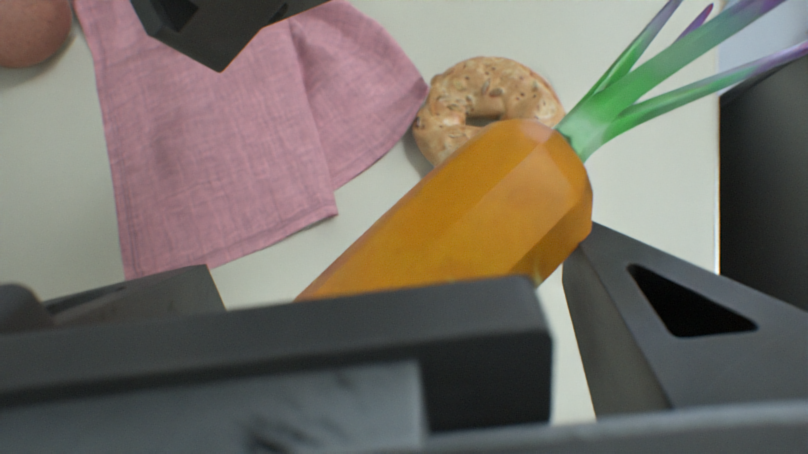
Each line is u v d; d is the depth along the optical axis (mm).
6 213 335
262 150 328
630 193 307
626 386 78
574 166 88
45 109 369
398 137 327
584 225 92
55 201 336
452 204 85
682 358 68
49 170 346
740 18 88
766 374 65
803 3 831
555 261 92
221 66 105
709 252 288
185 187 321
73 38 397
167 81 355
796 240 288
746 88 327
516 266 85
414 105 333
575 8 371
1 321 55
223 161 327
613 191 308
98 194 335
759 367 66
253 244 310
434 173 93
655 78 93
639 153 318
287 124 332
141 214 323
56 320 65
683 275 82
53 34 366
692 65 342
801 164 289
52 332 50
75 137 357
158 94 352
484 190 84
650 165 313
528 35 364
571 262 100
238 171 326
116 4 392
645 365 69
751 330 73
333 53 346
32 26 353
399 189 320
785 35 810
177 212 319
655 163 314
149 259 312
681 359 68
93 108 366
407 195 94
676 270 84
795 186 292
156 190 325
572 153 89
